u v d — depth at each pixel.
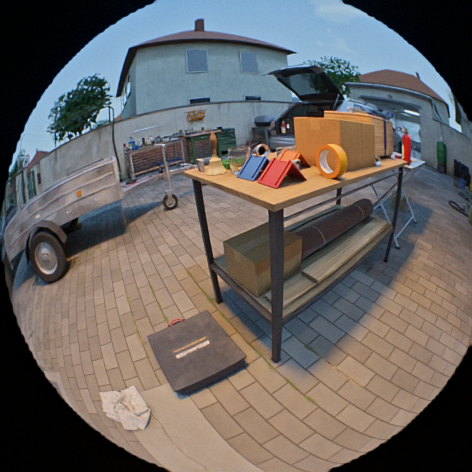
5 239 0.785
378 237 1.198
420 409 0.301
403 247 1.565
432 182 3.449
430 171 4.540
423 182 3.380
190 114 5.690
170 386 0.778
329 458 0.332
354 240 1.121
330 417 0.578
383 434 0.326
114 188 1.791
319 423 0.563
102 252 1.908
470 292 0.819
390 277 1.286
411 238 1.666
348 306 1.146
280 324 0.773
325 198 2.647
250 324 1.128
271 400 0.717
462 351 0.416
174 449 0.433
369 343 0.887
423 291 1.081
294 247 0.931
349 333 0.978
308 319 1.114
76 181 1.505
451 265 1.194
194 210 2.621
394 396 0.542
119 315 1.179
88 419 0.342
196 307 1.262
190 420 0.617
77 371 0.689
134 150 3.762
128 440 0.377
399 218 2.039
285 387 0.771
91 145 4.360
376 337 0.906
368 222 1.377
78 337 0.941
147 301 1.308
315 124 0.754
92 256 1.849
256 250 0.888
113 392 0.660
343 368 0.801
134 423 0.508
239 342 1.026
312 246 1.048
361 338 0.929
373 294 1.187
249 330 1.092
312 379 0.786
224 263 1.122
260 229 1.039
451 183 3.608
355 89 6.643
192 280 1.490
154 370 0.853
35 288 1.287
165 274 1.563
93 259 1.797
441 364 0.516
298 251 0.959
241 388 0.786
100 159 4.702
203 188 3.407
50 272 1.387
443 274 1.145
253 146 7.267
